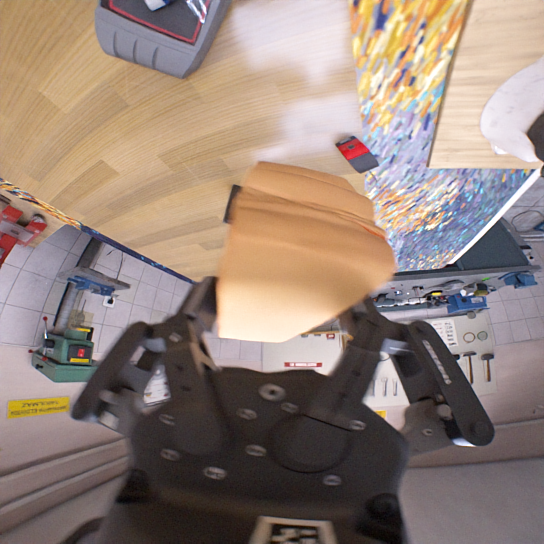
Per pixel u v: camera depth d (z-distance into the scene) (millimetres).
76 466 528
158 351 87
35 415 515
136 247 640
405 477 695
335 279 63
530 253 1130
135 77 122
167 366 57
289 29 78
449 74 93
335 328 1546
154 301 1558
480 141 169
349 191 75
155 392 1315
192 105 183
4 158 187
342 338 1429
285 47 98
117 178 322
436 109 148
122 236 562
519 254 730
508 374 866
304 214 60
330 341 1510
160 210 449
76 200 367
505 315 1071
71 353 584
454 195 323
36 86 96
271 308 89
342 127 219
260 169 67
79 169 274
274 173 67
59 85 105
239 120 217
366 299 88
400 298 1283
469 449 703
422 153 239
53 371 509
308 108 190
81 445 626
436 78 104
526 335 921
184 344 70
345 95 159
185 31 69
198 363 59
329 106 182
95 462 627
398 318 1435
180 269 846
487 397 859
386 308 1492
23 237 521
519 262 716
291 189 67
